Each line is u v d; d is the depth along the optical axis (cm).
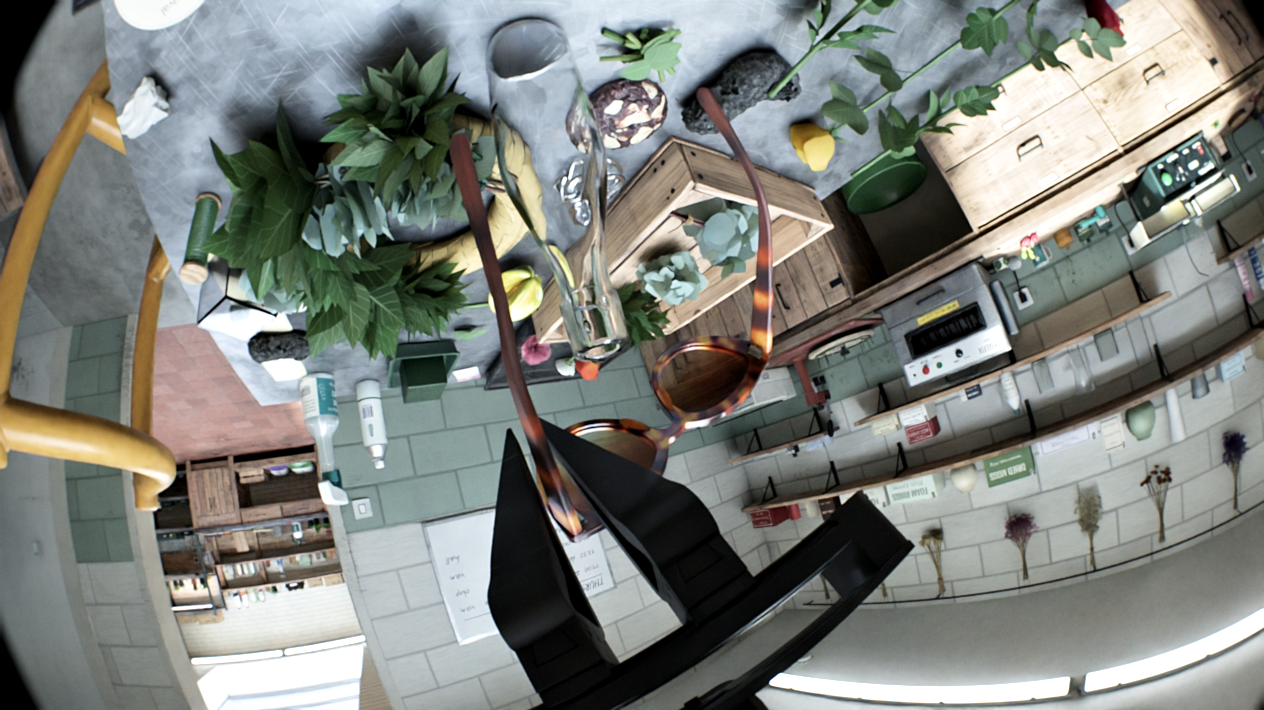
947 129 41.9
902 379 208.0
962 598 178.6
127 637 59.3
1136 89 54.0
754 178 17.6
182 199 22.0
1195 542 69.2
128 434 36.0
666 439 20.1
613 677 9.1
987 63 34.9
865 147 52.6
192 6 7.4
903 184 181.3
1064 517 136.3
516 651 9.2
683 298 68.9
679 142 43.5
